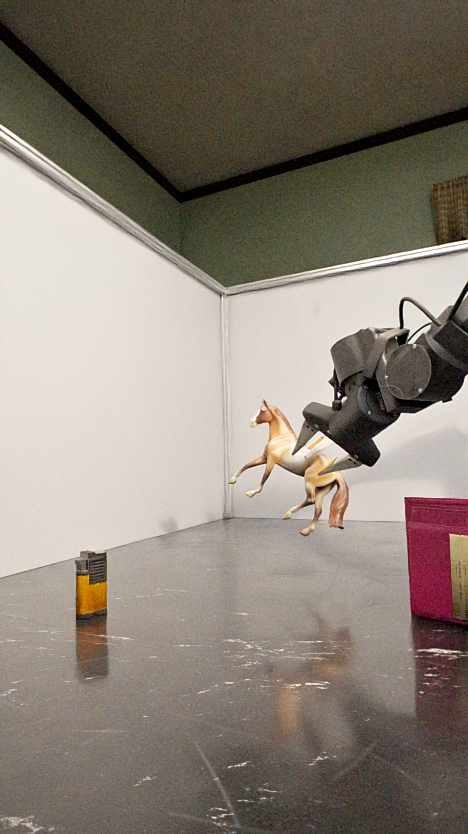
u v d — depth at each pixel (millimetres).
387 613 544
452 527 505
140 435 1140
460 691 359
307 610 563
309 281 1481
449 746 292
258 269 2703
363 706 341
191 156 2615
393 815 237
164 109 2263
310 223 2592
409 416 1331
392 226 2407
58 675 405
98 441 1005
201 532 1219
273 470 1487
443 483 1283
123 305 1112
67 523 912
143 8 1759
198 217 2895
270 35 1885
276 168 2680
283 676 392
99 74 2051
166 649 456
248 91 2167
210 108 2265
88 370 991
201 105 2244
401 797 249
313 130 2434
